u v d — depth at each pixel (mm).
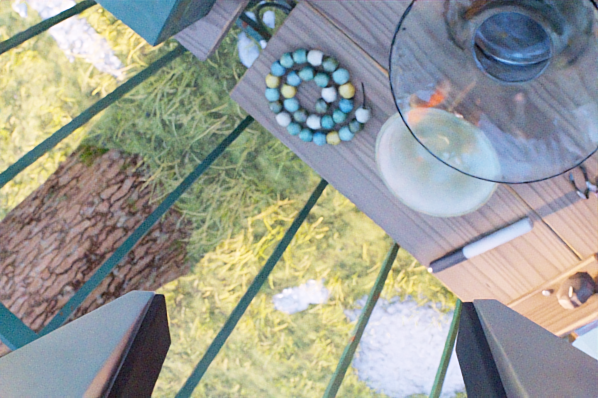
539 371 76
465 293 679
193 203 2052
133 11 446
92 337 86
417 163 577
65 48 1868
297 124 623
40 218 1818
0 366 75
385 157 555
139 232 829
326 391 870
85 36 1796
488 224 612
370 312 1000
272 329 2226
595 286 562
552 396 70
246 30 1271
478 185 542
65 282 1721
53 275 1700
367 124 601
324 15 551
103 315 94
